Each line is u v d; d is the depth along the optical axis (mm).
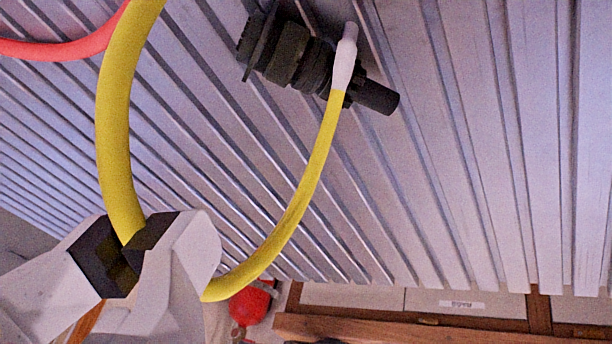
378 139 325
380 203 377
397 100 245
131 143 391
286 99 294
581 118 249
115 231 107
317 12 245
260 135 348
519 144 295
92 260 104
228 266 622
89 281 110
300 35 222
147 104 336
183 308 85
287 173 381
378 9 221
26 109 389
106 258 106
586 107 242
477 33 220
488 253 407
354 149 322
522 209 356
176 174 425
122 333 73
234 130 338
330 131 213
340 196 383
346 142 317
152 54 293
